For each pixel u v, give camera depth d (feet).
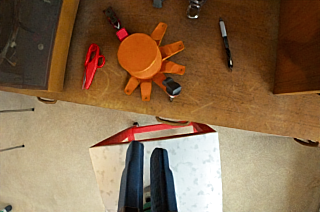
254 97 1.081
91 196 3.986
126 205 0.259
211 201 1.549
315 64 0.665
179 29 1.100
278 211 3.474
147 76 0.978
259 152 3.432
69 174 4.007
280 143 3.356
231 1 1.037
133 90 1.160
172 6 1.090
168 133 3.623
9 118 4.133
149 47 0.822
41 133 4.015
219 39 1.076
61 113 3.884
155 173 0.374
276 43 1.026
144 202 1.467
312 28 0.695
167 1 1.090
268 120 1.080
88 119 3.805
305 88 0.722
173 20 1.099
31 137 4.075
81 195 4.023
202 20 1.076
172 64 1.031
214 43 1.082
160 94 1.151
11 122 4.134
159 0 1.019
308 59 0.713
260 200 3.507
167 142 1.548
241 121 1.105
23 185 4.278
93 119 3.790
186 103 1.137
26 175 4.224
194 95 1.127
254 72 1.066
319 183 3.302
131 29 1.136
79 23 1.176
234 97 1.098
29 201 4.306
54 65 1.017
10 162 4.267
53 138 3.975
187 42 1.102
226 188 3.579
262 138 3.401
